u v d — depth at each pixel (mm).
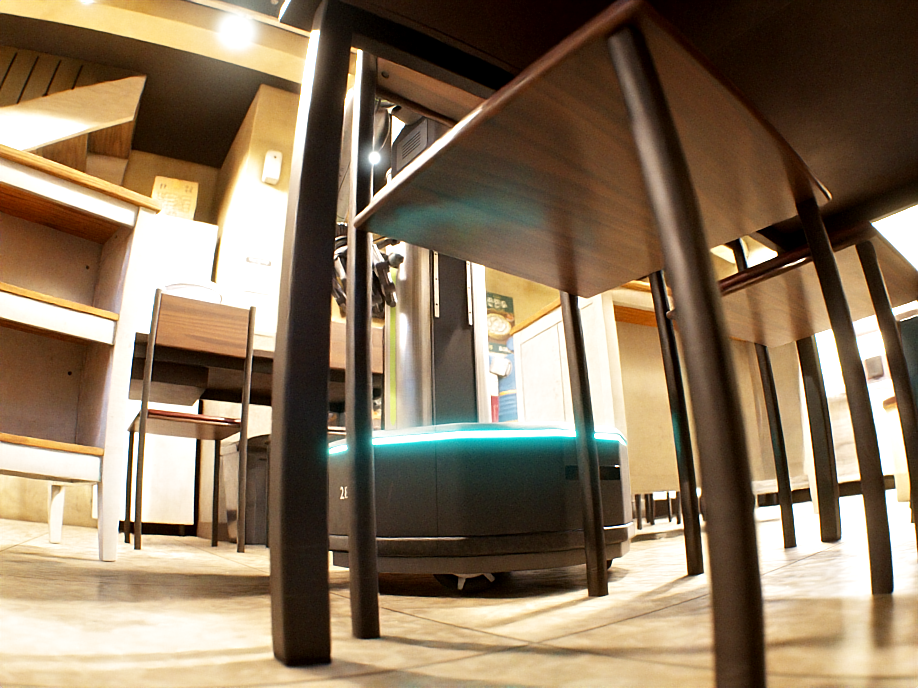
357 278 609
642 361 2295
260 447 2429
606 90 407
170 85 3191
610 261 712
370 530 537
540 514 820
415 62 641
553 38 540
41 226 1307
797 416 2305
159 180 3283
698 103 414
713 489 256
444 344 1217
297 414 440
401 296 1211
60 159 3264
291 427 435
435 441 848
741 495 247
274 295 3052
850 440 3881
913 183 901
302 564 411
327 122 524
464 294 1288
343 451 956
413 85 761
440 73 662
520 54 564
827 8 547
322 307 476
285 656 385
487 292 5451
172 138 3726
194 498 3153
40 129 2597
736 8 475
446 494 821
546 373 2176
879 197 969
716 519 252
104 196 1219
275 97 3345
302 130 519
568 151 487
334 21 562
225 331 1884
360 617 505
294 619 395
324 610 410
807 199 547
